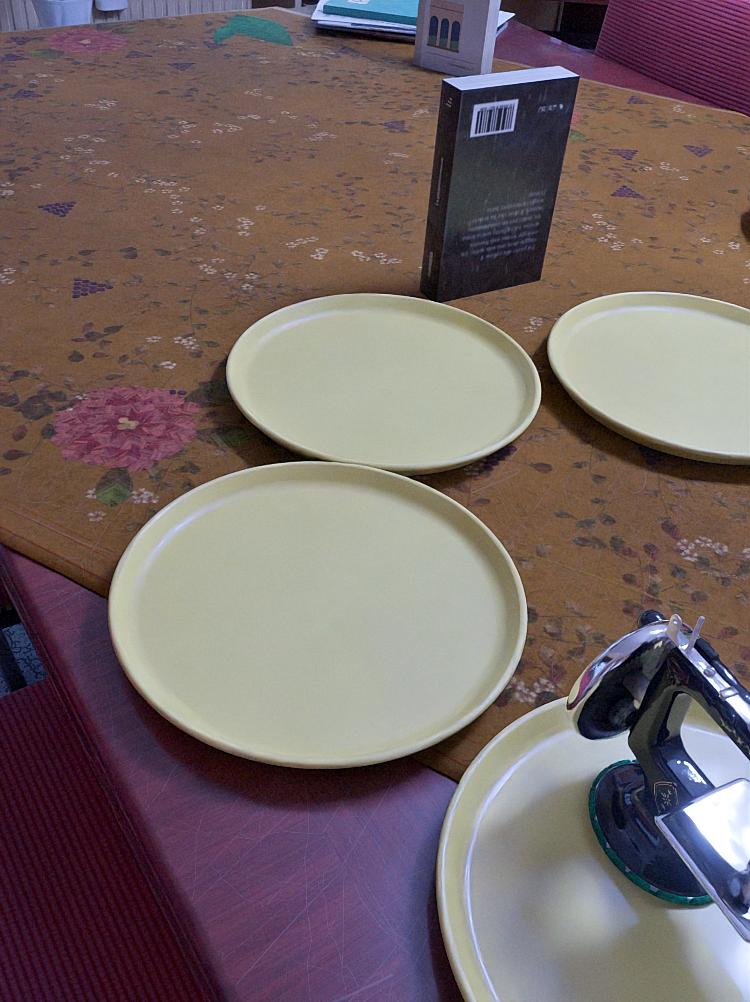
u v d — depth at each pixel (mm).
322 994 468
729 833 464
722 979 475
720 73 1579
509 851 519
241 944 483
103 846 803
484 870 510
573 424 839
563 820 536
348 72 1529
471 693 596
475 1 1472
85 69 1461
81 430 789
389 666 608
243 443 789
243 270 1013
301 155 1259
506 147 910
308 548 685
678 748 510
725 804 476
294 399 822
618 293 1026
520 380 864
